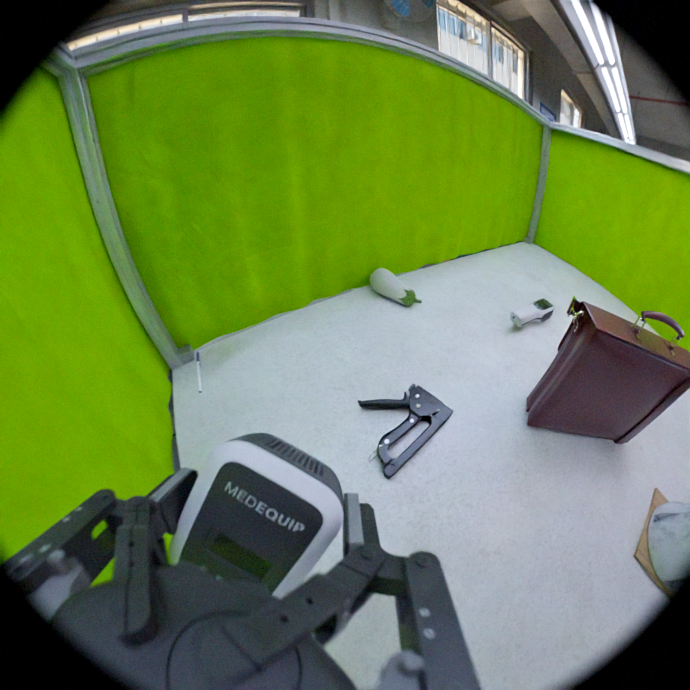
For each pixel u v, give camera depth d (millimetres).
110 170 259
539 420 389
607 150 480
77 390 189
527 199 1017
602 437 335
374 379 549
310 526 80
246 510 79
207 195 435
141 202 351
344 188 593
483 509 319
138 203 347
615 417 287
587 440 357
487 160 725
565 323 653
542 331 630
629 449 293
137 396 354
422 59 364
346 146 513
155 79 188
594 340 245
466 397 496
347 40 280
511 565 226
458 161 683
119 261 364
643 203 444
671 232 362
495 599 186
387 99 452
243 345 647
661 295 510
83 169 195
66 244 195
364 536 78
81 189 212
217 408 501
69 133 132
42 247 131
